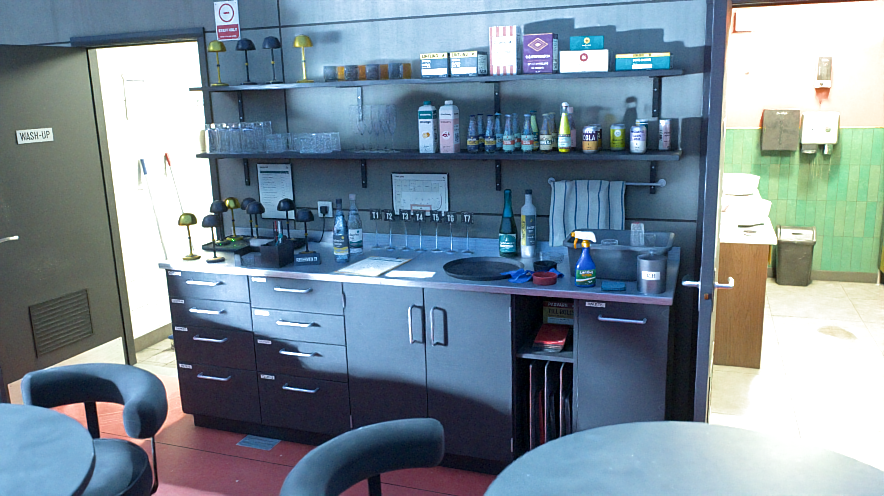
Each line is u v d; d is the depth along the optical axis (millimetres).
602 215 3262
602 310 2833
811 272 6147
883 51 5617
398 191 3682
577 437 1466
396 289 3134
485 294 2992
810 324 5068
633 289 2834
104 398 1998
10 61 3756
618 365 2859
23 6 4288
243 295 3430
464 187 3559
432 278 3093
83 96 4191
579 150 3253
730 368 4354
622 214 3259
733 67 6018
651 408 2849
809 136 5793
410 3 3452
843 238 6005
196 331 3581
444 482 3211
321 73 3696
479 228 3579
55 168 4045
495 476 3246
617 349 2846
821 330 4938
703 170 3140
